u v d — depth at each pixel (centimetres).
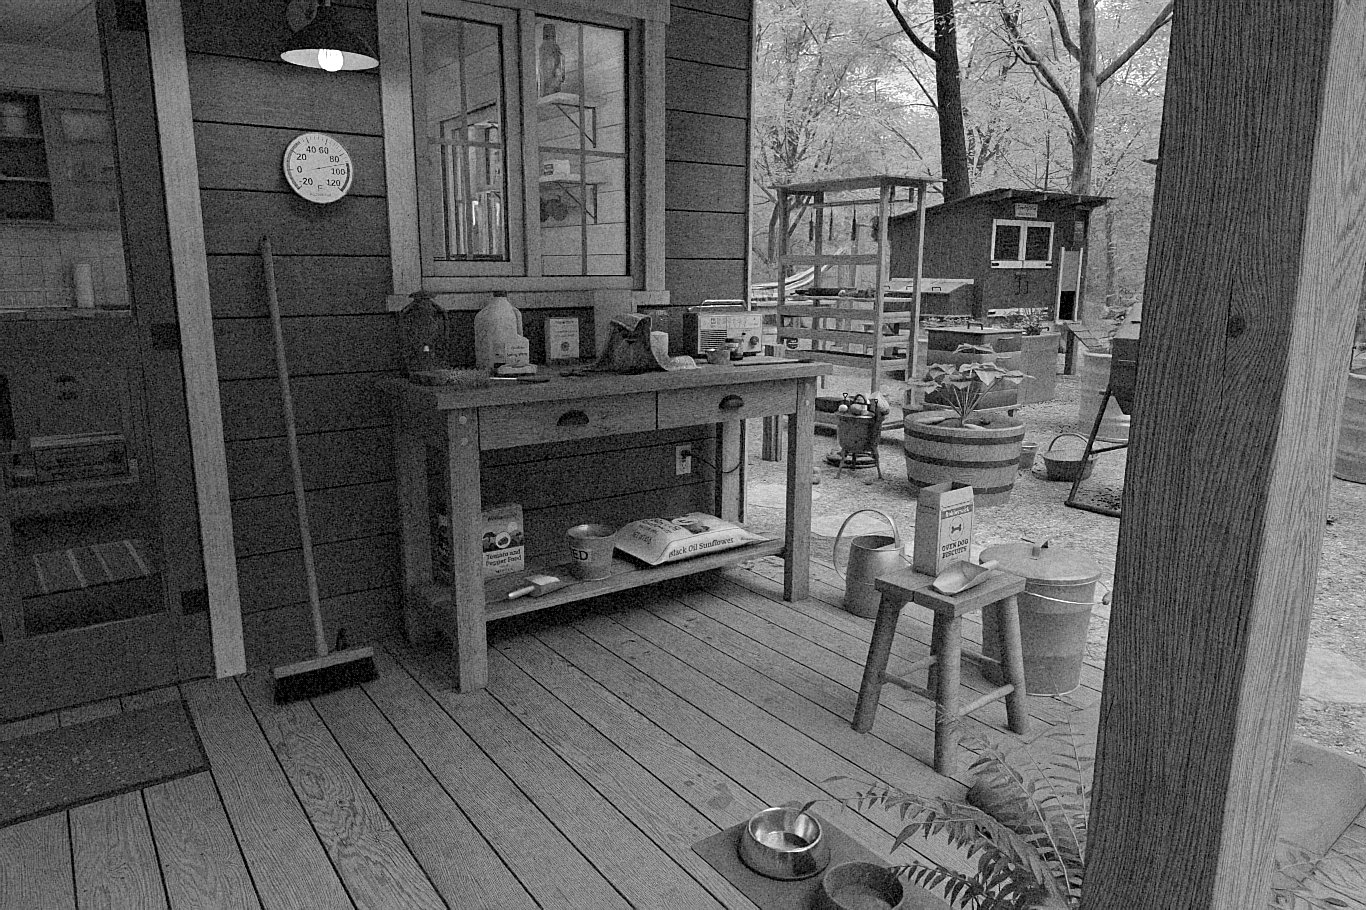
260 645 275.8
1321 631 305.7
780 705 252.5
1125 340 439.2
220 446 257.2
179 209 241.9
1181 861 80.4
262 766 221.0
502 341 283.8
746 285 359.6
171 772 215.9
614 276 330.1
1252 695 75.4
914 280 614.5
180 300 245.5
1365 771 220.3
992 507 462.0
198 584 260.1
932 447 460.9
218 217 250.4
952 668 216.5
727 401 294.7
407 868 183.7
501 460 311.8
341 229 269.4
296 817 200.6
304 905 173.1
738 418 300.6
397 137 272.6
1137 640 81.4
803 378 314.5
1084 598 252.9
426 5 277.5
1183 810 79.7
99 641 248.1
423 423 261.5
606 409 270.5
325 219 266.4
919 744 232.1
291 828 196.7
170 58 235.2
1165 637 79.3
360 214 271.8
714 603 328.8
